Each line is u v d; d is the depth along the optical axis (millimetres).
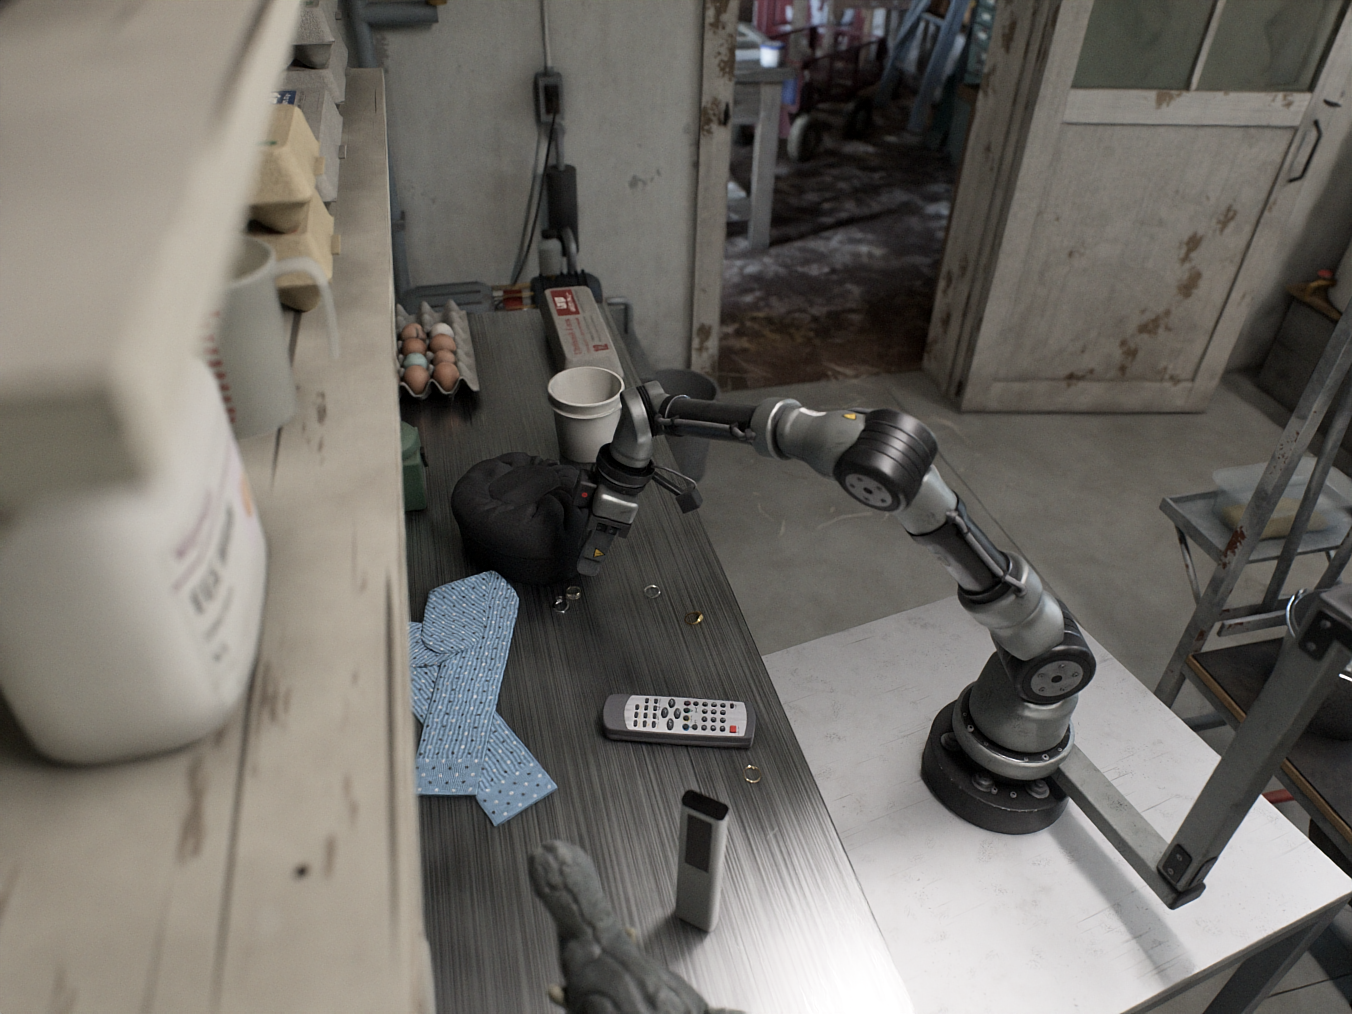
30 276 159
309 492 637
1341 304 3063
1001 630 959
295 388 742
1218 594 1724
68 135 218
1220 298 3031
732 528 2742
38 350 139
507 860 931
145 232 175
